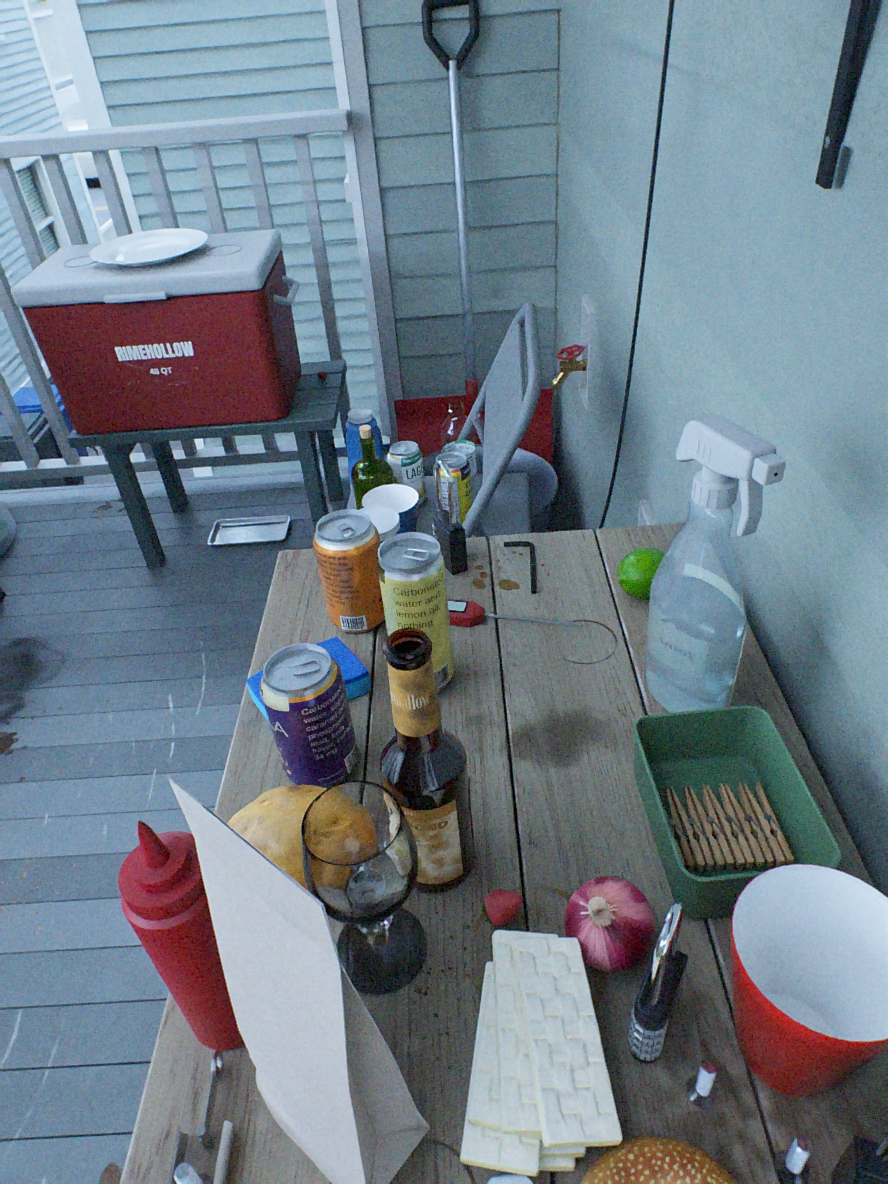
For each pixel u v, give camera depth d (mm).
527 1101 461
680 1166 439
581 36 1677
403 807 550
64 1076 1252
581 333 1858
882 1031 457
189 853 452
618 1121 453
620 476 1537
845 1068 435
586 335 1856
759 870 604
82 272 1859
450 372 2454
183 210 4961
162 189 2081
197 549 2361
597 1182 436
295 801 596
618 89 1348
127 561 2339
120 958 1394
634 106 1243
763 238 763
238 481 2656
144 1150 494
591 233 1667
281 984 384
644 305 1256
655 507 1264
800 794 598
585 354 1883
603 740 716
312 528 2404
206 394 1967
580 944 538
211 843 367
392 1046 529
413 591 687
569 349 1832
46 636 2098
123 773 1717
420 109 2028
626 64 1294
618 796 668
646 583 827
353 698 779
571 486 2289
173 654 2004
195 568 2287
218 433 2025
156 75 4532
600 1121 452
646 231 1044
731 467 569
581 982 509
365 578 804
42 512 2591
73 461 2560
